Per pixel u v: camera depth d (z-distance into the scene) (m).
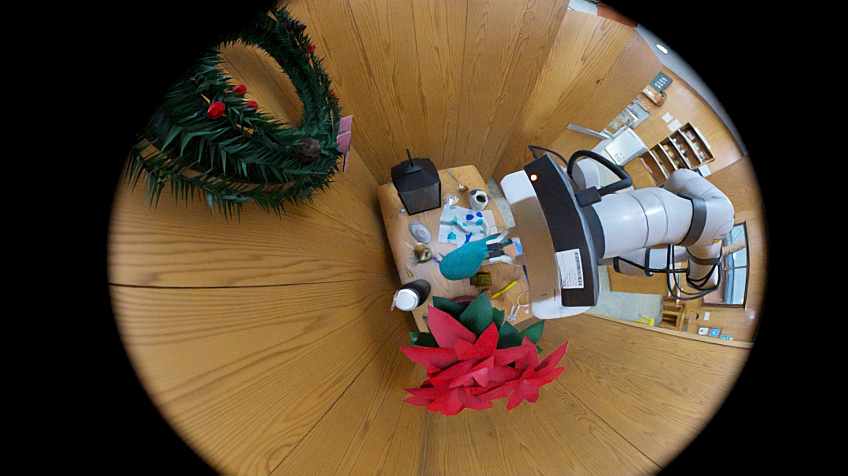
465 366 0.140
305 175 0.105
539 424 0.126
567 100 0.229
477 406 0.120
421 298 0.342
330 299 0.198
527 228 0.149
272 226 0.118
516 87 0.255
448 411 0.121
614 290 1.021
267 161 0.058
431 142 0.576
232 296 0.053
